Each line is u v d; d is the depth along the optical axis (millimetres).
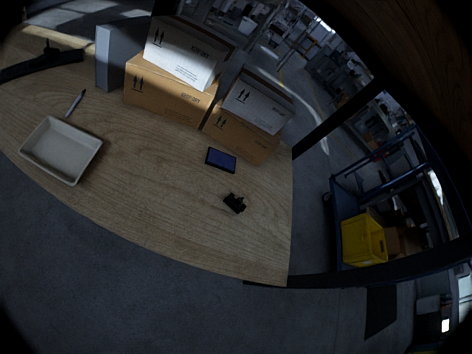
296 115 1885
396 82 376
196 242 415
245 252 469
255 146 587
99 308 372
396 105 4046
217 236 452
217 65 400
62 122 312
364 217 896
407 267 203
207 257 410
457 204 386
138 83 428
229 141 606
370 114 4723
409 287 2003
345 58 3215
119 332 362
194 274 617
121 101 482
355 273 307
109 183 364
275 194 643
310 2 328
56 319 252
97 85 446
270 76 2158
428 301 1691
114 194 360
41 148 276
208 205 483
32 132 248
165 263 583
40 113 298
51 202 427
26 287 231
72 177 310
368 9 169
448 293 1387
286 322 678
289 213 635
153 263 560
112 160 392
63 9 817
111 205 345
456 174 165
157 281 534
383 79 429
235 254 452
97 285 410
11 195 312
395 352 946
